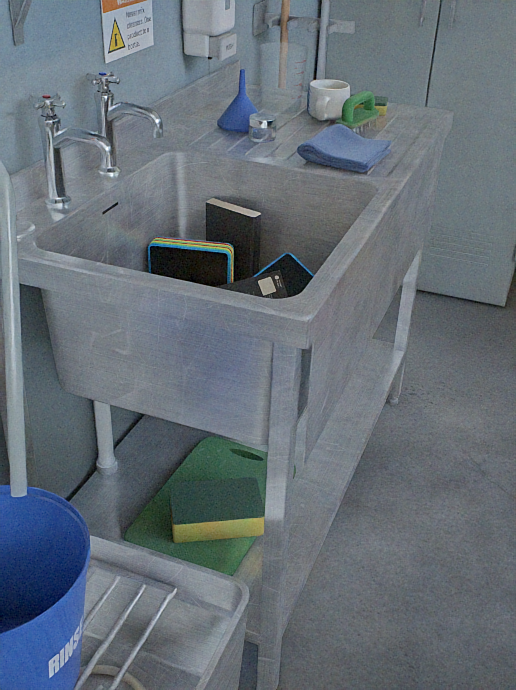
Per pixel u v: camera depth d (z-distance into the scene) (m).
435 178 2.022
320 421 1.347
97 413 1.777
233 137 1.811
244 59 2.233
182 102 1.896
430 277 3.065
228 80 2.121
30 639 1.025
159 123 1.484
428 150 1.769
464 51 2.633
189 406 1.328
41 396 1.628
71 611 1.080
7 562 1.264
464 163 2.808
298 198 1.655
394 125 1.927
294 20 2.225
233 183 1.694
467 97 2.699
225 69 2.087
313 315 1.119
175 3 1.794
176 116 1.883
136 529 1.680
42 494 1.206
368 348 2.374
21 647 1.023
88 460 1.882
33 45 1.364
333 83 1.967
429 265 3.043
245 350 1.220
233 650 1.281
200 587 1.357
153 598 1.416
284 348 1.156
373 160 1.648
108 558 1.413
